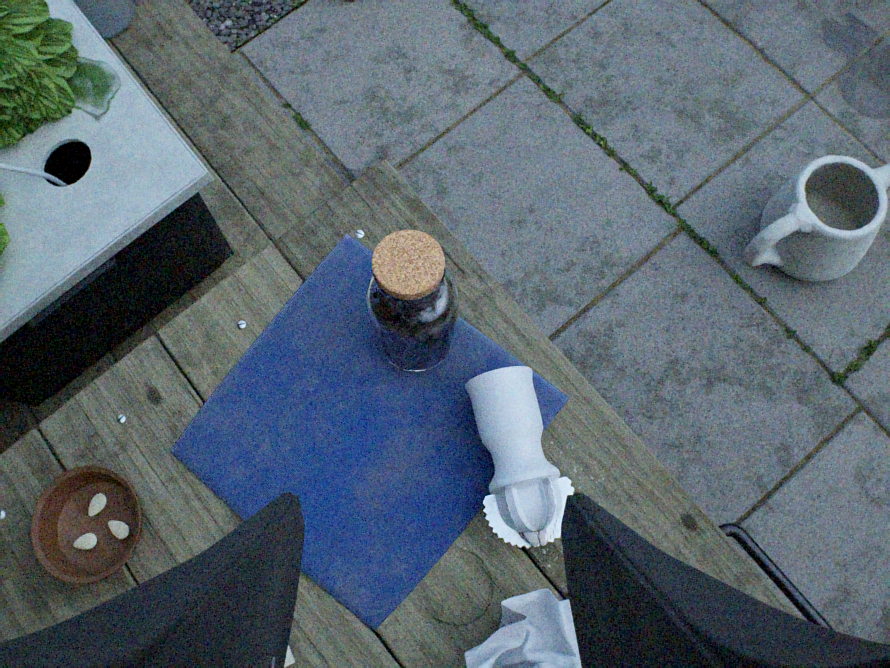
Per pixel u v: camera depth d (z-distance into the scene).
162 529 0.596
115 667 0.069
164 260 0.918
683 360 1.496
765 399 1.467
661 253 1.559
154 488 0.606
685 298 1.530
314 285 0.645
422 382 0.618
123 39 1.140
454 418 0.609
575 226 1.583
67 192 0.819
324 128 1.676
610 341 1.514
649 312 1.526
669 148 1.623
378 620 0.569
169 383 0.629
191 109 1.098
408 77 1.701
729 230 1.565
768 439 1.446
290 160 1.066
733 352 1.495
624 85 1.670
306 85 1.709
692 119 1.639
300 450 0.604
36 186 0.823
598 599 0.122
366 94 1.694
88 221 0.808
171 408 0.623
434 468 0.599
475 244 1.582
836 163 1.403
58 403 0.986
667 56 1.685
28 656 0.069
